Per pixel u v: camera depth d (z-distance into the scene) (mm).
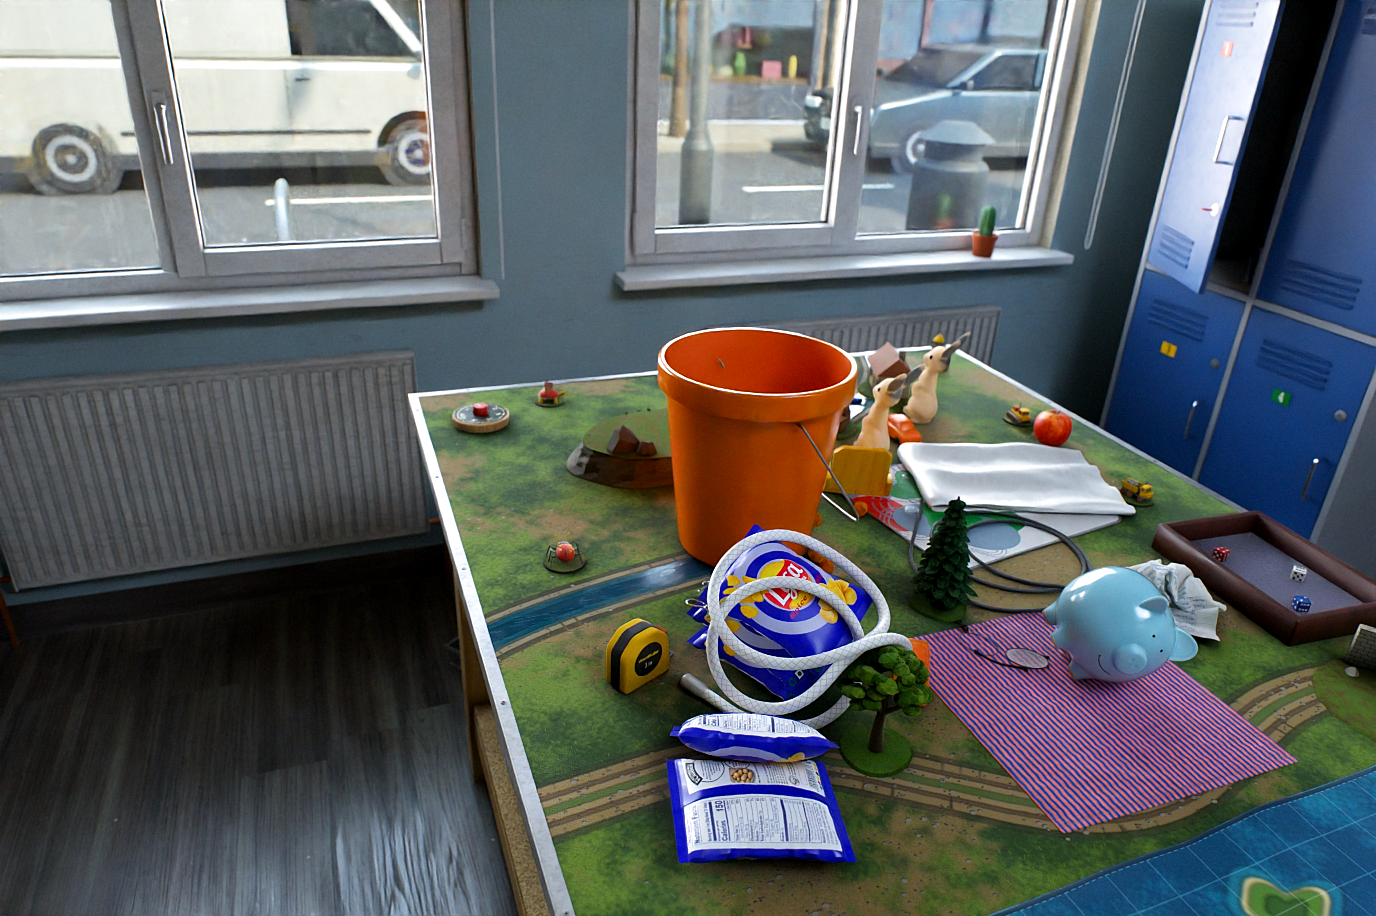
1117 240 3239
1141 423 2930
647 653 1037
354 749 2177
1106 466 1626
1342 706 1062
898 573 1288
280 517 2551
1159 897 820
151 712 2254
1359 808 922
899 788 930
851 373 1194
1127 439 2991
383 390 2501
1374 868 857
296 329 2405
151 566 2489
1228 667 1127
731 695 973
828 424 1185
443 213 2443
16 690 2300
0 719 2207
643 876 823
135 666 2403
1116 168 3104
